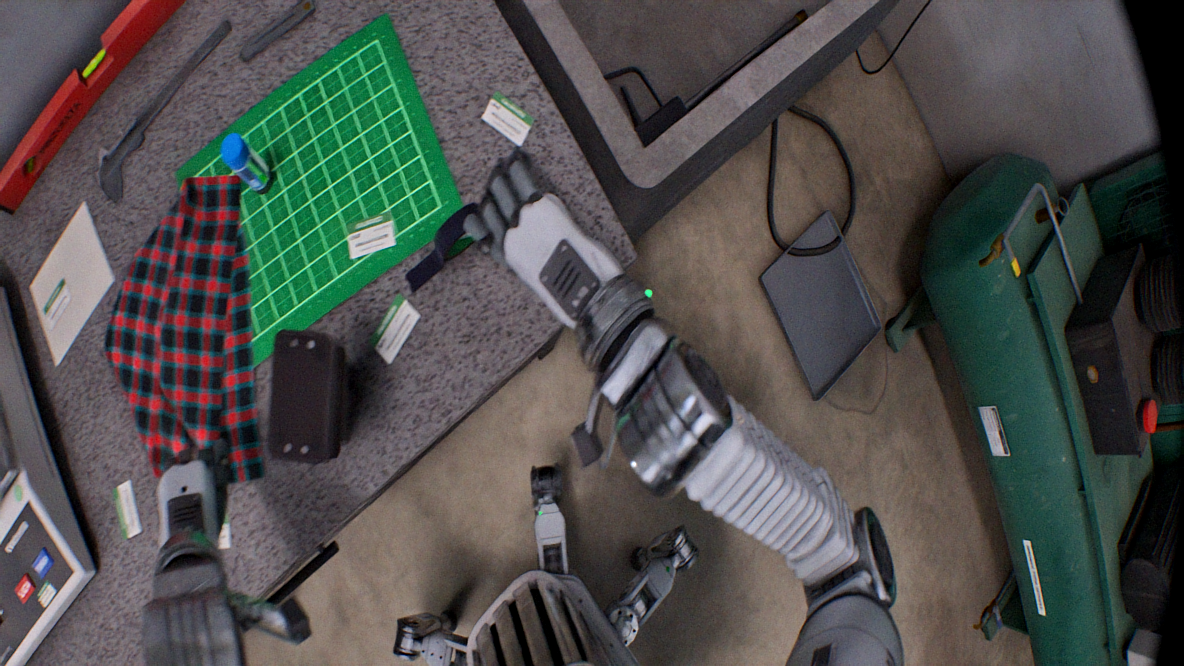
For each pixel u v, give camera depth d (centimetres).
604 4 99.7
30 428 61.0
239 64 67.1
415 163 65.9
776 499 48.4
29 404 62.6
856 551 54.5
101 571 64.7
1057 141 103.7
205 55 66.8
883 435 151.4
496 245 50.8
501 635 112.7
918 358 152.2
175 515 46.7
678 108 95.5
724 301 153.5
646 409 43.2
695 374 42.0
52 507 59.7
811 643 47.0
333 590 151.6
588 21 99.5
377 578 151.6
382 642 150.9
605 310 44.5
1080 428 87.3
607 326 44.3
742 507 47.7
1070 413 88.9
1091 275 87.5
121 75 67.4
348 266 65.5
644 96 98.9
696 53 99.1
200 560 42.7
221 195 65.3
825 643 45.2
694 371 42.0
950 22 125.0
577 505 151.8
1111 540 86.0
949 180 154.3
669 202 90.7
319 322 65.6
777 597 150.1
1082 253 88.9
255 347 65.3
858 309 152.6
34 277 66.4
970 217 106.4
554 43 68.7
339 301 65.4
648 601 126.8
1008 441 108.9
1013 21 102.3
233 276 65.5
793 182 154.6
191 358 64.3
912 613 149.1
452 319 65.4
